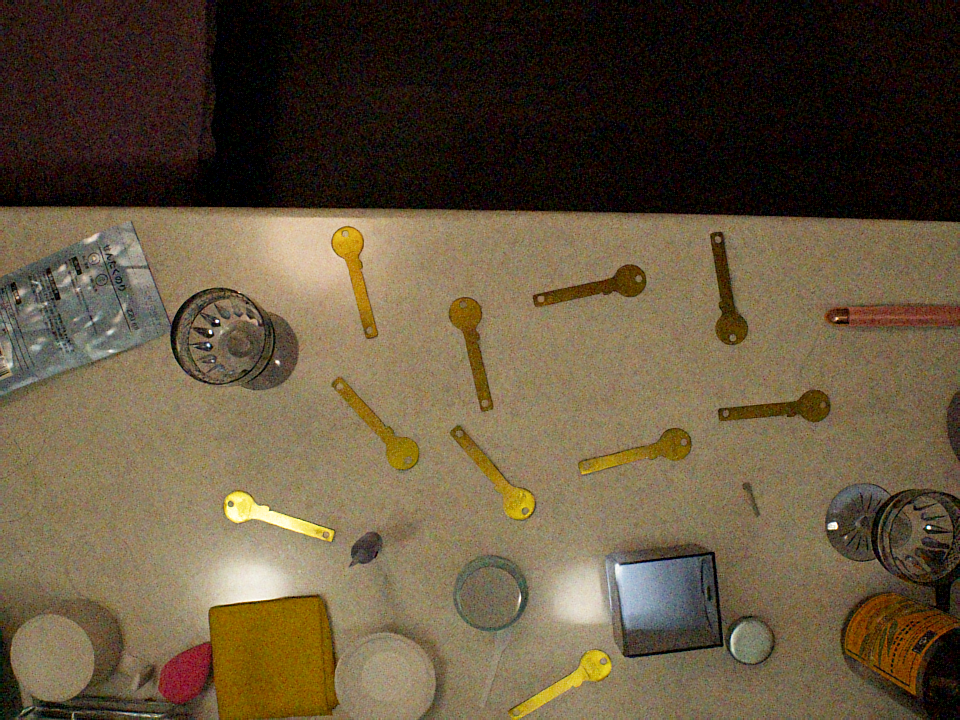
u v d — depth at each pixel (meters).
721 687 1.039
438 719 1.038
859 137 1.858
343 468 1.055
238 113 1.868
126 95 1.408
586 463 1.054
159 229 1.072
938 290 1.063
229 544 1.051
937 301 1.062
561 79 1.868
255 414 1.059
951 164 1.854
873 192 1.852
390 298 1.066
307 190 1.858
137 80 1.411
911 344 1.059
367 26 1.876
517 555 1.049
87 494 1.055
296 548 1.050
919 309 1.046
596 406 1.057
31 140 1.403
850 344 1.060
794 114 1.862
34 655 0.972
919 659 0.843
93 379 1.062
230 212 1.073
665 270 1.066
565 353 1.061
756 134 1.860
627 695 1.039
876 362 1.059
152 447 1.057
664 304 1.064
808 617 1.043
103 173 1.402
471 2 1.878
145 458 1.057
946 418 1.054
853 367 1.058
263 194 1.858
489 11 1.877
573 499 1.052
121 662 1.039
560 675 1.041
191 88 1.410
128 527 1.052
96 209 1.076
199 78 1.411
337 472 1.055
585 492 1.052
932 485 1.050
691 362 1.060
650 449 1.052
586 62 1.870
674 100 1.864
